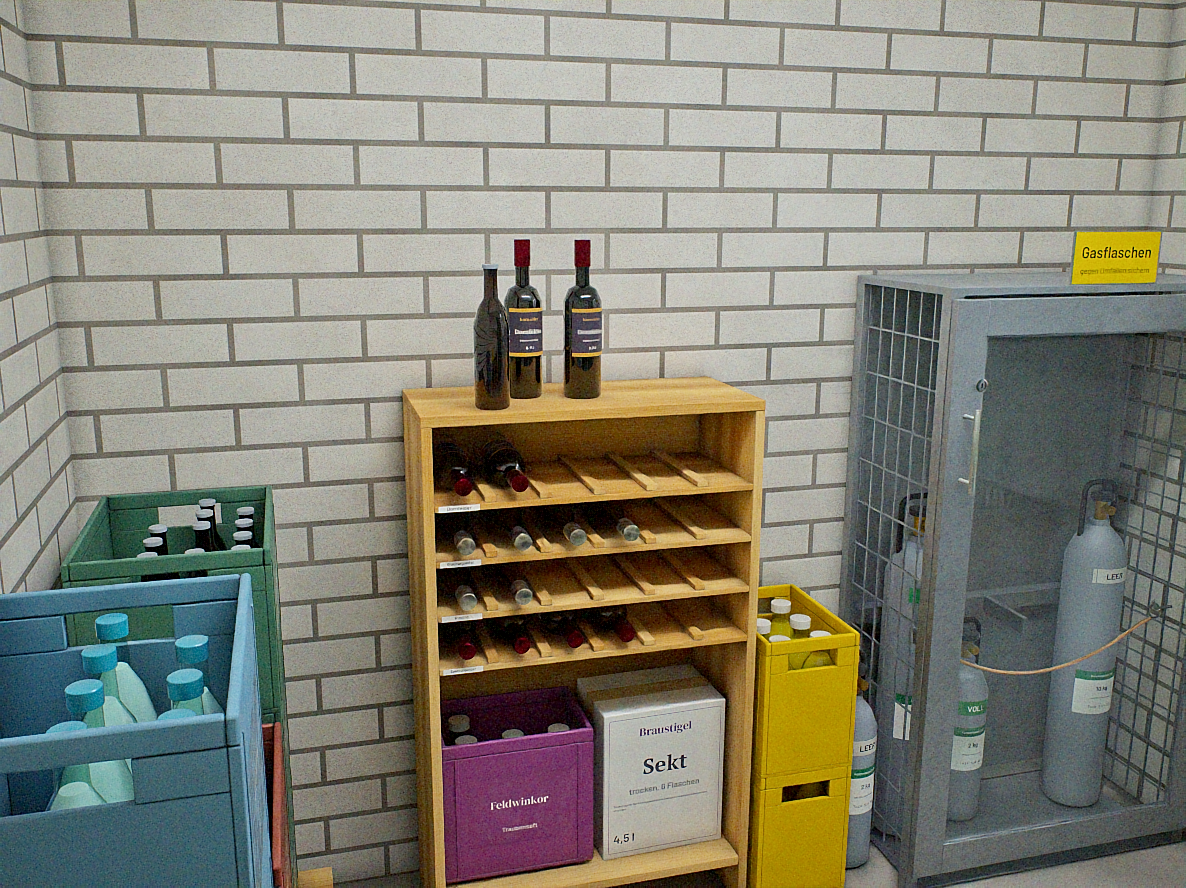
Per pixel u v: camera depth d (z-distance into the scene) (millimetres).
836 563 2542
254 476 2128
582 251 2017
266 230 2035
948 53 2337
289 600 2201
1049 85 2421
